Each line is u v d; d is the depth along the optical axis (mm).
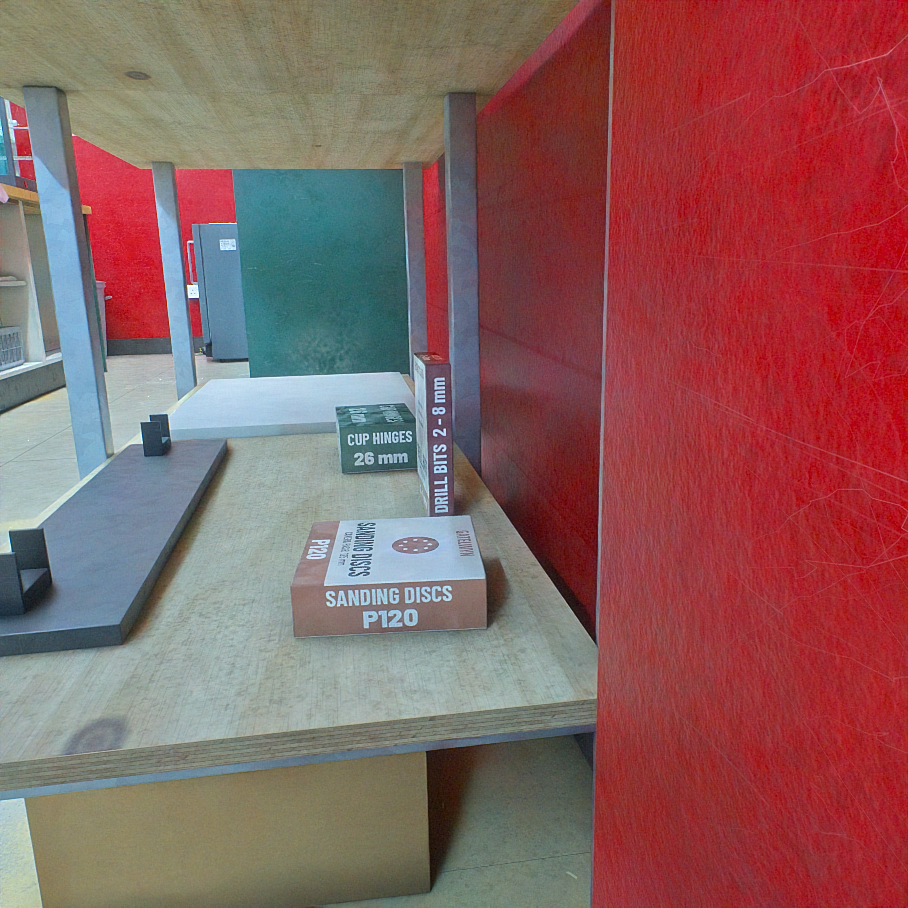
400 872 660
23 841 745
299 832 639
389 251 2255
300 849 643
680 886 247
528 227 985
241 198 2160
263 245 2198
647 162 241
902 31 132
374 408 1054
